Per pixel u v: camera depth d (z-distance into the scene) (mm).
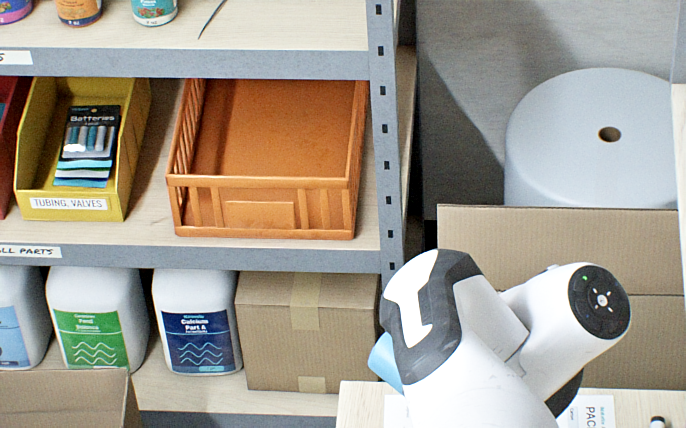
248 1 2567
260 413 3115
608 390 2133
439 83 3185
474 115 3235
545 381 1503
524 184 2828
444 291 1439
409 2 3047
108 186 2906
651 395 2124
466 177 3354
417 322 1408
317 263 2812
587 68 3130
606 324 1508
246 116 3004
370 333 3000
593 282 1519
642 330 2554
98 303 3045
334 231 2780
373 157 2923
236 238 2812
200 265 2839
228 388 3158
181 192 2840
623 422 2098
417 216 3429
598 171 2814
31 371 2865
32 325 3153
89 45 2518
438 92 3202
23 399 2918
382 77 2508
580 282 1512
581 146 2856
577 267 1523
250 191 2877
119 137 2813
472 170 3339
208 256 2822
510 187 2897
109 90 3050
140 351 3185
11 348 3163
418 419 1322
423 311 1415
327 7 2547
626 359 2593
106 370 2859
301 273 3020
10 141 2895
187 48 2502
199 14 2553
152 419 3154
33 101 2909
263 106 3019
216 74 2533
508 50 3115
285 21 2530
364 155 2928
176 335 3095
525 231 2619
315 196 2861
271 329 3020
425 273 1500
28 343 3165
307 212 2755
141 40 2519
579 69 3133
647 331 2555
